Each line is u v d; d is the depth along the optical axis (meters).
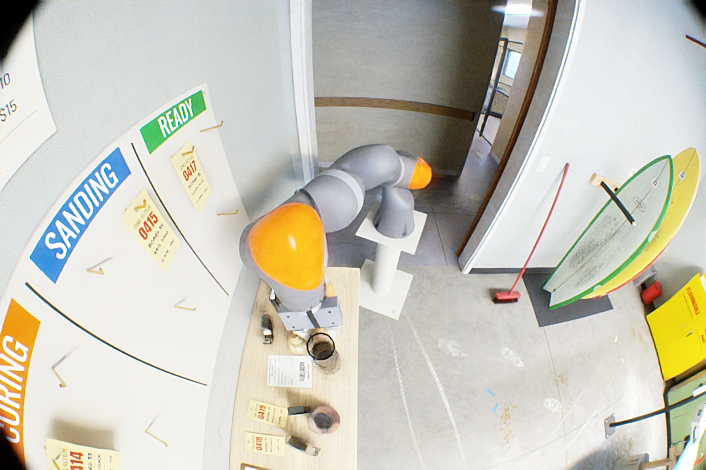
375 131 2.631
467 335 1.641
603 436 0.835
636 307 1.690
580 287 1.414
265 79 0.667
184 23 0.216
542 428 1.077
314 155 1.215
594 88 0.657
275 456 0.443
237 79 0.491
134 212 0.213
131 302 0.227
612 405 1.008
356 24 1.634
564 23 0.482
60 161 0.091
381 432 1.182
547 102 0.823
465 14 1.441
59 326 0.087
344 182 0.485
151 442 0.176
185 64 0.277
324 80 2.121
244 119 0.591
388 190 1.096
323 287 0.434
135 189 0.232
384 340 1.611
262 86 0.659
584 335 1.558
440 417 1.243
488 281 1.974
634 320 1.571
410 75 2.072
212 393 0.434
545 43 0.679
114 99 0.151
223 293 0.529
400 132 2.634
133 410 0.171
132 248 0.235
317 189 0.465
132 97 0.185
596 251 1.272
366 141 2.739
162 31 0.177
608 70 0.535
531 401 1.244
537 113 0.924
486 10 1.351
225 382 0.508
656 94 0.441
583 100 0.738
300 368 0.628
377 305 1.778
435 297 1.857
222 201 0.513
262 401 0.549
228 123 0.508
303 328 0.497
